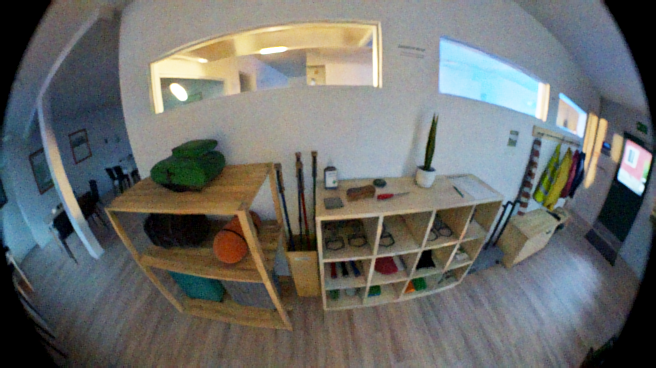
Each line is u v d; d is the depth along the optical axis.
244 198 0.681
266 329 1.090
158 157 0.987
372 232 0.948
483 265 1.322
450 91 3.566
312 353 0.939
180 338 0.854
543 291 0.861
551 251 1.219
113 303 0.836
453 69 3.631
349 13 0.722
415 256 1.003
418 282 1.276
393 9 0.706
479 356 0.673
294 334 1.070
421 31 0.760
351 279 1.107
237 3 0.643
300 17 0.723
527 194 1.187
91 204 1.482
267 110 0.935
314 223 1.174
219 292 1.163
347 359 0.892
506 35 0.692
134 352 0.550
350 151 1.065
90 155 2.468
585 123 0.934
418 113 0.978
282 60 4.051
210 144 0.764
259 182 0.806
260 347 0.950
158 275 1.356
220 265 0.853
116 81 1.660
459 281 1.207
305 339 1.037
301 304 1.311
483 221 1.019
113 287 0.996
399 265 1.121
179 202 0.650
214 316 1.072
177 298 1.184
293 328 1.115
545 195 1.207
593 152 1.117
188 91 4.185
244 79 4.260
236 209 0.612
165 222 0.819
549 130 0.997
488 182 1.225
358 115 0.975
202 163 0.719
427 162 0.964
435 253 1.212
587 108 0.824
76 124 1.816
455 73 3.676
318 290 1.338
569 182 1.160
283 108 0.937
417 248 0.950
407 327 1.059
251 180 0.829
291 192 1.162
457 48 1.573
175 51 0.733
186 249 0.928
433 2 0.664
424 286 1.231
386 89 0.915
